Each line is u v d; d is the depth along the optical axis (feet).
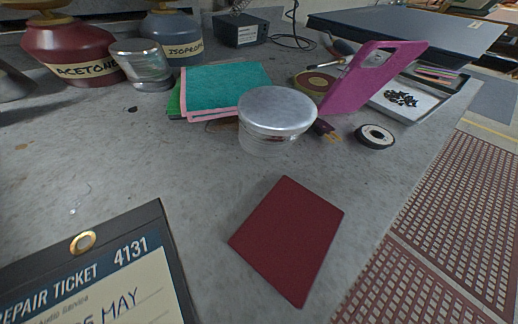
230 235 0.494
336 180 0.638
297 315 0.389
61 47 0.757
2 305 0.372
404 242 2.664
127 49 0.765
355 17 2.265
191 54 1.154
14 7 0.643
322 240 0.465
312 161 0.694
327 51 1.580
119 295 0.392
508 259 2.577
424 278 2.358
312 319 0.386
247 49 1.511
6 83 0.815
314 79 1.130
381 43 0.530
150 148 0.697
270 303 0.400
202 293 0.406
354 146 0.763
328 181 0.633
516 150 4.220
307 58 1.440
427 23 2.238
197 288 0.412
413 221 2.887
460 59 1.482
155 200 0.546
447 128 0.886
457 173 3.631
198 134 0.765
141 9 1.135
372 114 0.937
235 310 0.389
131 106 0.877
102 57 0.874
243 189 0.594
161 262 0.438
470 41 1.738
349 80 0.671
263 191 0.593
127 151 0.680
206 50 1.446
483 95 6.068
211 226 0.508
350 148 0.754
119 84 1.014
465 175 3.606
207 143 0.731
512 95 6.180
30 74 1.040
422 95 1.088
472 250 2.629
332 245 0.490
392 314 2.101
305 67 1.314
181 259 0.449
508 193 3.366
